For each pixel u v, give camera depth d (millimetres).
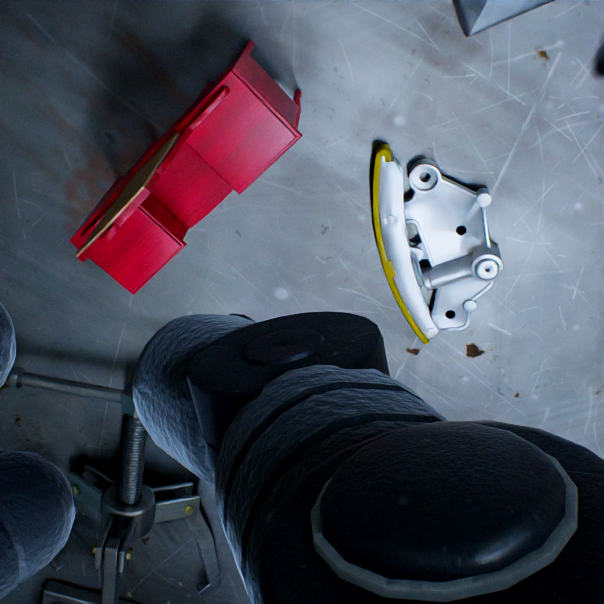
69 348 421
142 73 341
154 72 340
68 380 408
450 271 371
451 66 333
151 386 102
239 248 384
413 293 383
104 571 410
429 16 322
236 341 94
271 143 282
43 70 342
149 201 312
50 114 352
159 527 492
